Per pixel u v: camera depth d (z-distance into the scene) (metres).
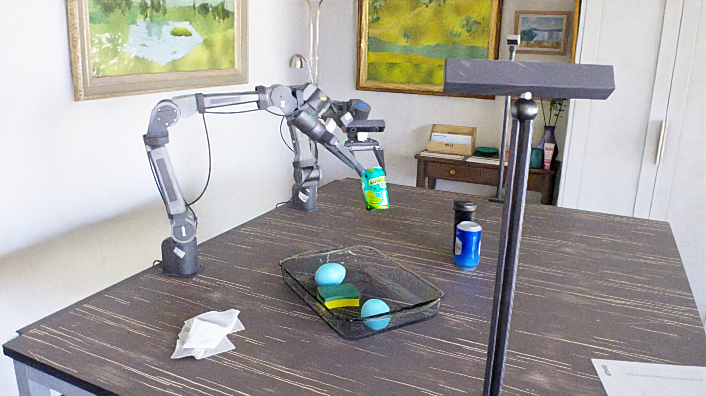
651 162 2.414
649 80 2.348
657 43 2.302
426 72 3.378
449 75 0.544
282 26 3.380
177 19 2.494
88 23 2.054
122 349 1.035
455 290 1.333
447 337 1.117
